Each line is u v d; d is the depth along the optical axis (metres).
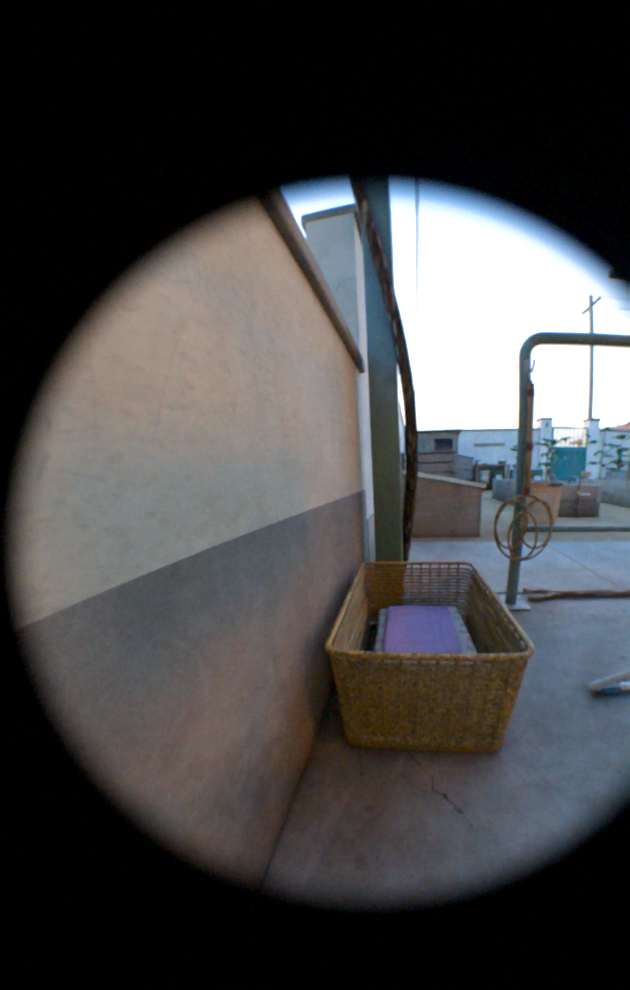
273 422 0.368
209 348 0.235
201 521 0.239
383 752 0.485
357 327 0.957
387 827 0.356
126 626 0.164
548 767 0.419
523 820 0.343
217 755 0.242
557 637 0.794
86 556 0.140
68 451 0.127
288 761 0.393
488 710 0.429
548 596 1.029
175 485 0.209
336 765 0.461
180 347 0.201
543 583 1.187
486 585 0.648
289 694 0.411
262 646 0.340
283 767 0.376
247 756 0.291
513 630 0.479
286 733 0.393
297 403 0.445
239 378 0.286
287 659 0.410
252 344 0.305
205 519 0.245
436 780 0.424
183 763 0.200
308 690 0.489
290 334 0.406
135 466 0.172
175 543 0.210
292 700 0.421
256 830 0.290
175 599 0.209
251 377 0.309
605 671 0.625
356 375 0.925
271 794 0.335
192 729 0.215
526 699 0.579
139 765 0.160
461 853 0.313
